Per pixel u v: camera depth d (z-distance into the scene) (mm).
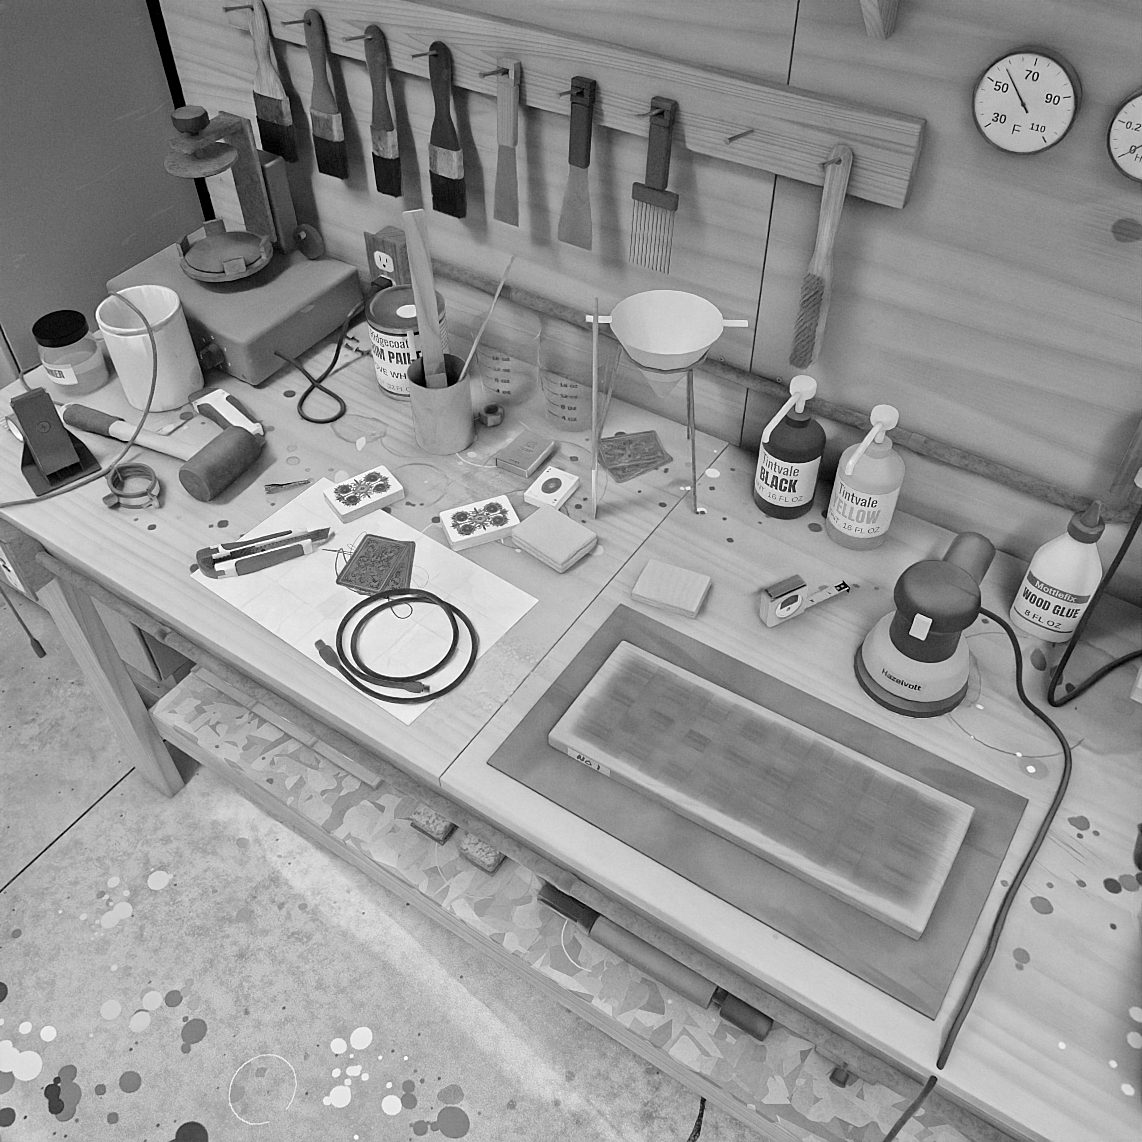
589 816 1044
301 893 1936
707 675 1162
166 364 1448
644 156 1244
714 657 1179
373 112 1391
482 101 1327
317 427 1469
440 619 1225
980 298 1119
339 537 1318
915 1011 913
